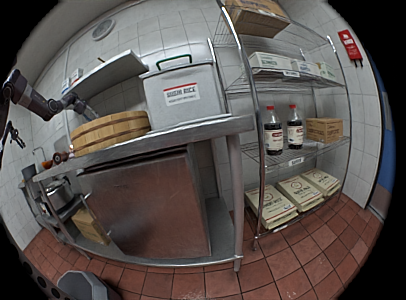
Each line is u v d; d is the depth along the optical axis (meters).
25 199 0.559
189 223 0.415
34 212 0.703
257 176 1.039
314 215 0.661
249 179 1.045
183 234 0.432
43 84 0.711
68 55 0.666
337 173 0.738
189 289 0.465
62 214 0.639
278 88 0.834
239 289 0.400
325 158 0.937
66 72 0.738
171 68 0.414
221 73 0.825
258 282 0.403
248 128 0.285
